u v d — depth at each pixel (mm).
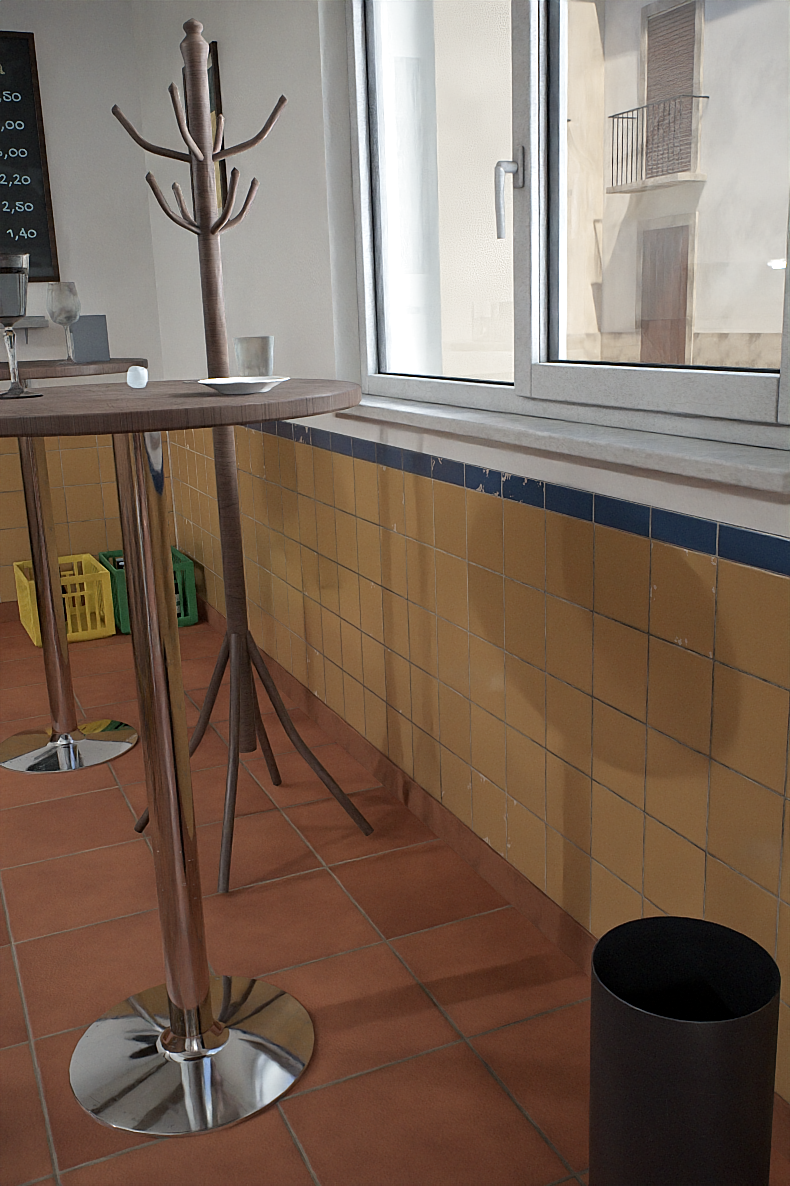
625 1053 1138
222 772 2923
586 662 1853
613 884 1869
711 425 1586
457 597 2274
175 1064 1751
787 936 1483
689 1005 1303
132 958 2083
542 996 1924
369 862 2415
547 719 2000
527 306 1959
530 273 1939
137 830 2573
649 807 1740
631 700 1746
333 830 2571
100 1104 1683
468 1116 1644
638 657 1713
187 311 4034
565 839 1998
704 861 1628
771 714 1453
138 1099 1686
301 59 2675
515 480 1986
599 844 1893
